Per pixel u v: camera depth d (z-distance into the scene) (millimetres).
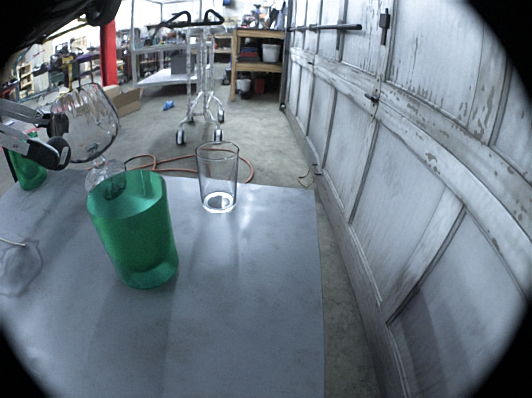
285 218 387
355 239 1004
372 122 837
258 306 265
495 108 295
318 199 1481
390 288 705
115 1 1859
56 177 448
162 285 276
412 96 591
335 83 1180
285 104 2701
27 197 383
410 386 487
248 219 380
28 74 5834
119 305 245
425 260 542
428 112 519
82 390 152
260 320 251
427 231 544
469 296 375
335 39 1140
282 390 189
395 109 676
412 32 521
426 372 444
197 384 188
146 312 244
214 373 199
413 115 587
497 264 310
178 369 198
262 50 3159
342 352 759
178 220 369
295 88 2232
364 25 802
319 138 1545
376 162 848
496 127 306
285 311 262
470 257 393
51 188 414
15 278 231
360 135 971
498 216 311
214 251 326
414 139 595
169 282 281
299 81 2016
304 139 1881
